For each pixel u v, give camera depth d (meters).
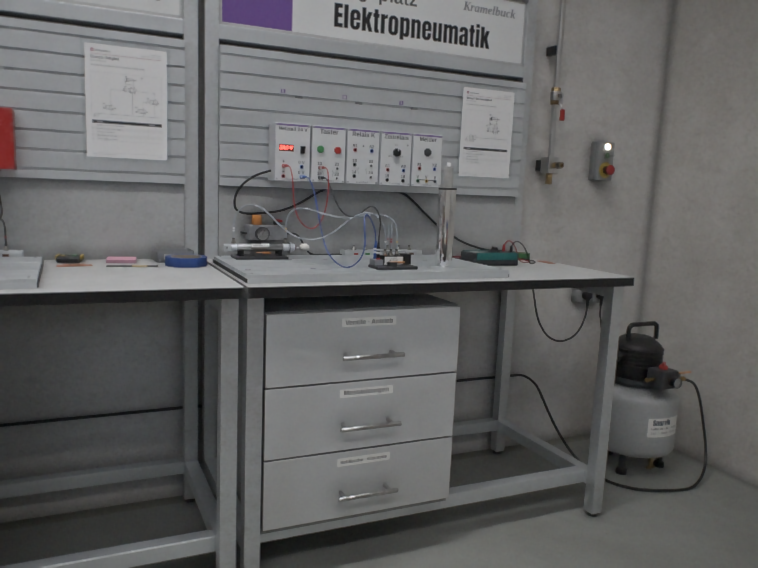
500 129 2.355
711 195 2.561
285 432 1.646
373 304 1.756
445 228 1.872
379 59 2.154
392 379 1.749
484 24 2.301
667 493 2.335
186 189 1.966
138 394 2.061
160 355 2.070
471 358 2.560
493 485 2.017
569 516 2.138
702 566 1.881
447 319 1.791
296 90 2.035
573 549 1.941
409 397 1.779
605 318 2.054
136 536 1.911
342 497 1.696
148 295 1.426
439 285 1.724
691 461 2.628
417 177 2.171
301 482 1.686
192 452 2.099
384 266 1.767
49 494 1.999
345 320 1.665
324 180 2.041
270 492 1.654
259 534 1.658
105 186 1.869
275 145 1.962
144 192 1.914
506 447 2.689
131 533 1.926
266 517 1.660
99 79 1.805
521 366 2.668
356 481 1.752
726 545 2.001
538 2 2.435
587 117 2.609
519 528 2.048
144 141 1.876
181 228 1.972
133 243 1.923
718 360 2.553
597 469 2.109
